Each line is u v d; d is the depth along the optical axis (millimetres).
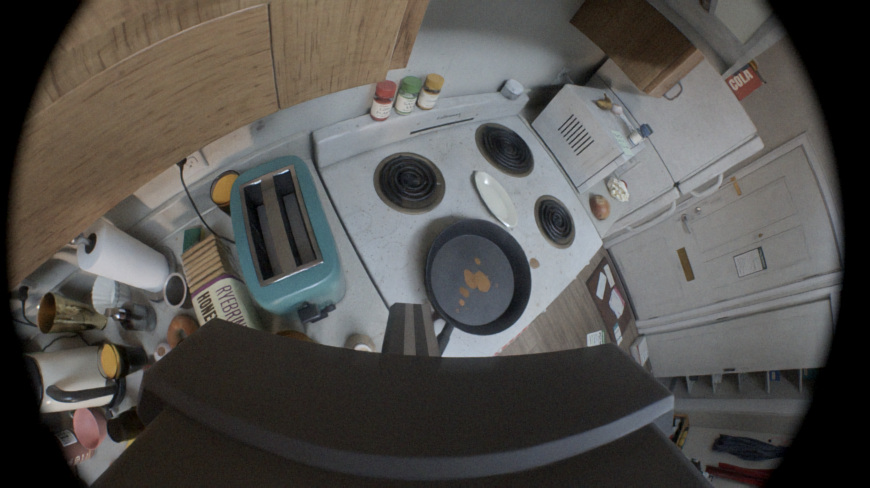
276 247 333
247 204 349
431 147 711
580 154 754
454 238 613
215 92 63
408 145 692
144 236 345
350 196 597
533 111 950
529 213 732
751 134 327
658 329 1708
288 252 336
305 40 70
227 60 55
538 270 675
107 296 274
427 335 74
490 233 623
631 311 2006
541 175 808
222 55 52
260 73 71
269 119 418
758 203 636
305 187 375
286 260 332
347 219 577
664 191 806
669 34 274
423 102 586
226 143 386
